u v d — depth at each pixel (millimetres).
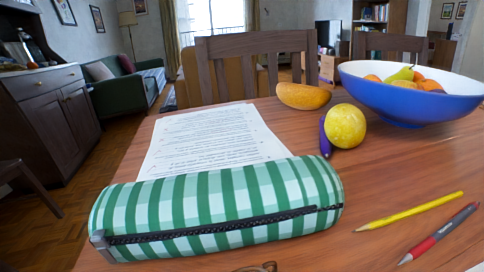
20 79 1120
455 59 2658
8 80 1050
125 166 310
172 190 167
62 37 2028
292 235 180
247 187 172
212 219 156
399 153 317
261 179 179
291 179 178
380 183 260
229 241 165
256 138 372
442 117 298
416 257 162
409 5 2131
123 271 162
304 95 439
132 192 165
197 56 630
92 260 168
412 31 2205
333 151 330
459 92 398
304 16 4614
